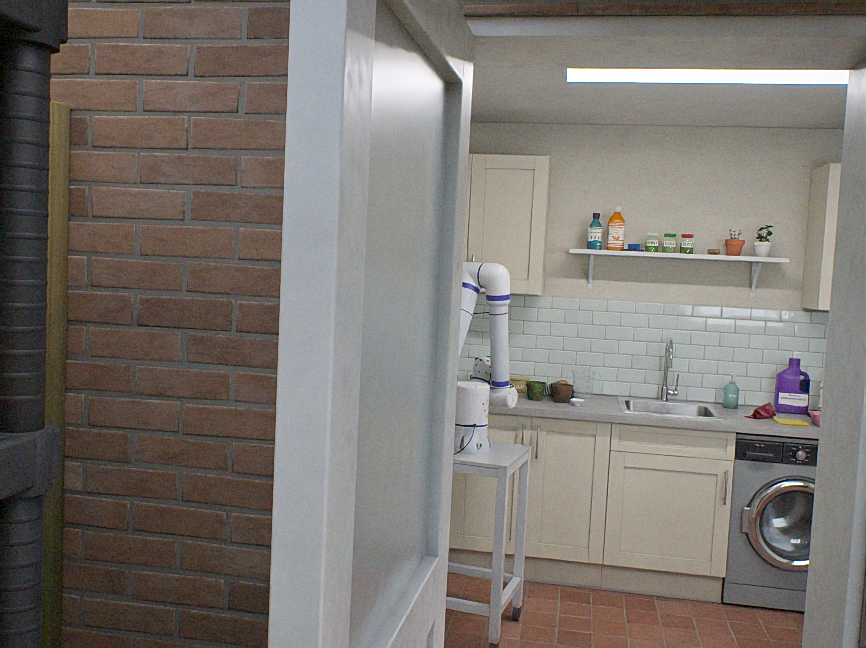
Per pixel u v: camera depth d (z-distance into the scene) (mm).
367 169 924
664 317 4516
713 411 4212
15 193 764
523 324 4655
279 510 861
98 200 1760
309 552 858
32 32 752
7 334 773
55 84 1761
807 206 4361
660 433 4004
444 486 1568
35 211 774
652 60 1735
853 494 1556
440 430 1544
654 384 4548
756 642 3636
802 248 4378
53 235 1724
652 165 4487
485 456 3445
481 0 1597
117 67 1734
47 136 783
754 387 4455
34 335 783
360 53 872
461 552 4272
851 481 1571
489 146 4635
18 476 761
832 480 1685
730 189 4424
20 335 775
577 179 4561
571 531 4108
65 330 1783
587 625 3727
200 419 1749
